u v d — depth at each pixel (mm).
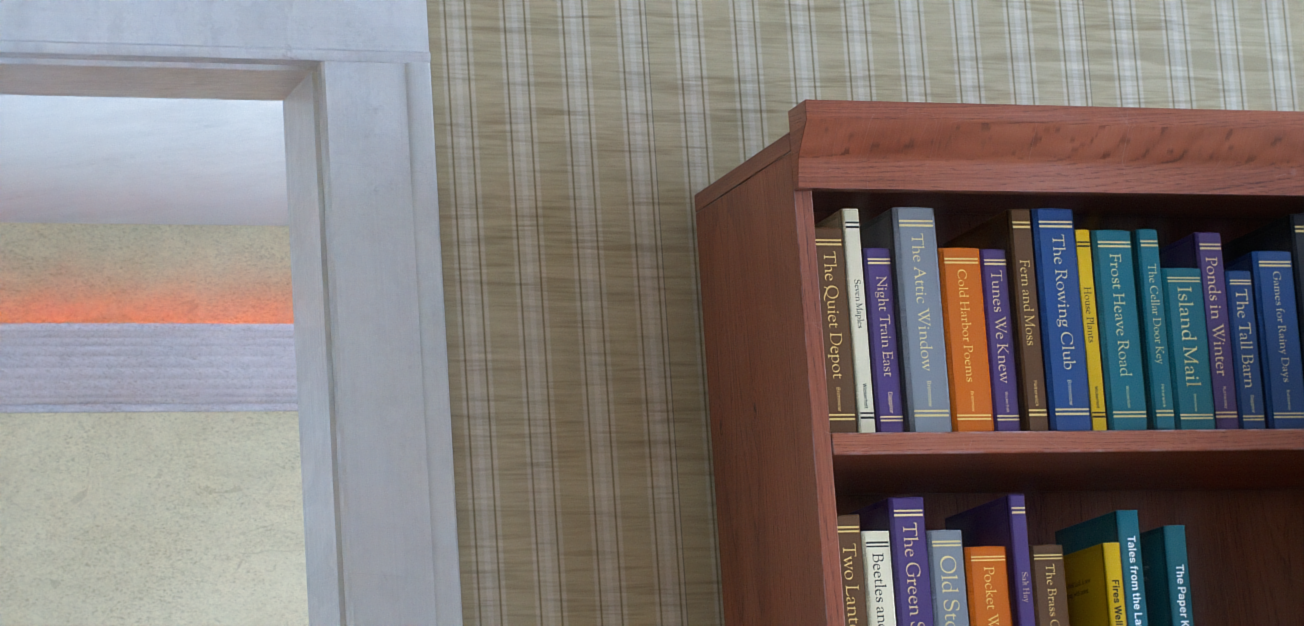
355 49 3859
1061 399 3762
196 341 6727
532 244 3904
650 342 3927
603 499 3875
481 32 3932
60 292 6783
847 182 3696
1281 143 3848
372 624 3745
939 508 3960
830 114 3669
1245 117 3828
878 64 4082
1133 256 3838
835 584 3621
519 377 3870
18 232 6779
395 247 3832
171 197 6670
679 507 3901
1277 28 4264
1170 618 3771
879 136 3695
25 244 6779
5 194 6563
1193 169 3828
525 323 3884
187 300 6861
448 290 3862
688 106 3996
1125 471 3893
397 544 3770
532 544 3839
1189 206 4078
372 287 3815
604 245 3931
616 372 3907
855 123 3679
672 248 3957
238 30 3820
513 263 3893
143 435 6783
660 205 3962
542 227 3912
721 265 3873
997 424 3748
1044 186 3770
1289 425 3854
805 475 3660
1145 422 3796
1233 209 4108
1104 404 3794
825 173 3688
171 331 6691
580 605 3843
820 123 3667
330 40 3852
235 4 3825
